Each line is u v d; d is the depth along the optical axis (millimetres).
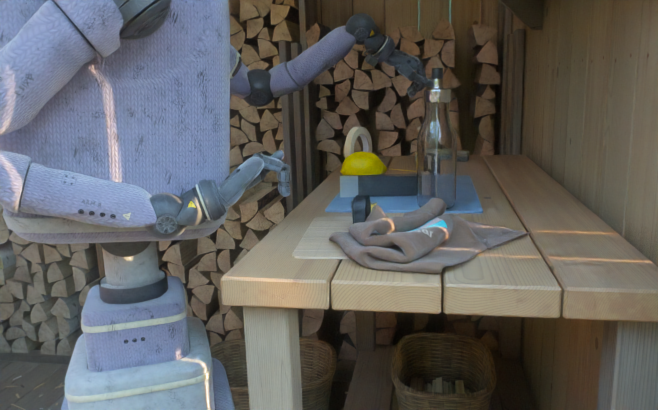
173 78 884
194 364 1083
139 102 876
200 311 2135
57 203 800
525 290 657
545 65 1459
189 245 2177
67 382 1040
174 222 857
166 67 888
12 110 753
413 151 2193
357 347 1889
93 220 831
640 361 671
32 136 847
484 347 1558
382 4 2400
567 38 1221
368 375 1733
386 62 1375
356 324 1871
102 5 748
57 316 2260
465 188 1220
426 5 2370
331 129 2227
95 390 1029
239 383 2022
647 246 760
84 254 2178
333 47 1346
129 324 1058
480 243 800
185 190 923
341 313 2401
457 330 1975
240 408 1715
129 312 1058
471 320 1966
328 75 2186
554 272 707
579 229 887
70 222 887
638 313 640
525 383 1658
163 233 862
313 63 1370
